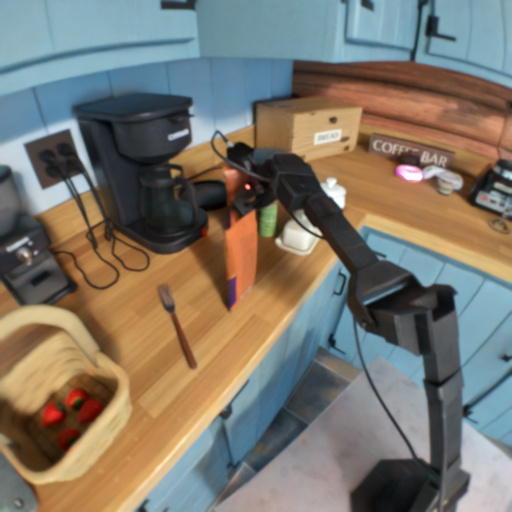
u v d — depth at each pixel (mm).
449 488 274
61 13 291
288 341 729
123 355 470
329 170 1061
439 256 781
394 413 524
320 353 1459
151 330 511
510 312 690
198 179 1011
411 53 787
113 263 659
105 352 474
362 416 525
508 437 865
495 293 697
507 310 692
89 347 362
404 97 1082
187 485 548
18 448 287
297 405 1251
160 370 449
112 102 573
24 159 590
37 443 342
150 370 449
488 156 989
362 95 1184
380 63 1062
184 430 376
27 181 616
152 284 603
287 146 1057
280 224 774
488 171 787
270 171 488
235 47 469
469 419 971
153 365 456
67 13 297
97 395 407
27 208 640
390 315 276
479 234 729
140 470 333
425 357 276
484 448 437
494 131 920
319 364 1410
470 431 472
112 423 332
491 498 337
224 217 807
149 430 375
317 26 371
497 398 839
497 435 904
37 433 354
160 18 405
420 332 271
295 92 1374
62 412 367
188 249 695
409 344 274
